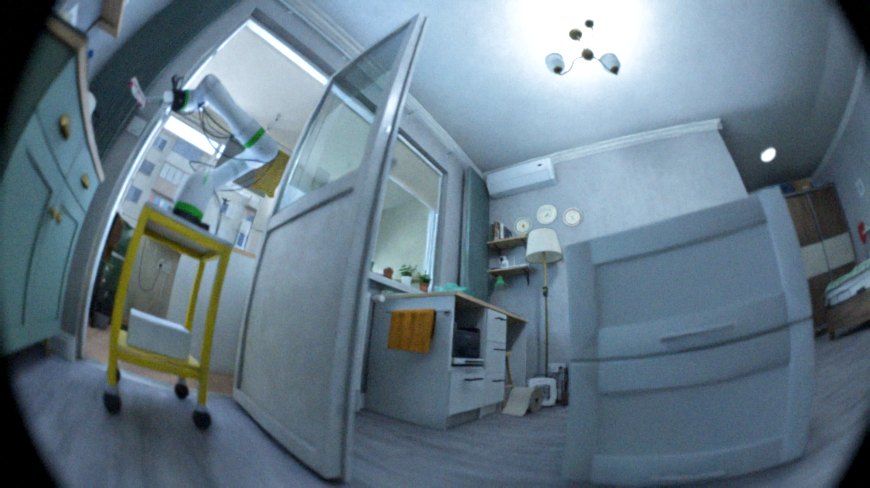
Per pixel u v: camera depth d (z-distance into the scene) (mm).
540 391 1777
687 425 438
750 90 1419
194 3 744
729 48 1181
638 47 1607
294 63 1676
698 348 510
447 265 2671
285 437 639
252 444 601
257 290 1117
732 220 504
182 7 678
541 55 1925
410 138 2519
